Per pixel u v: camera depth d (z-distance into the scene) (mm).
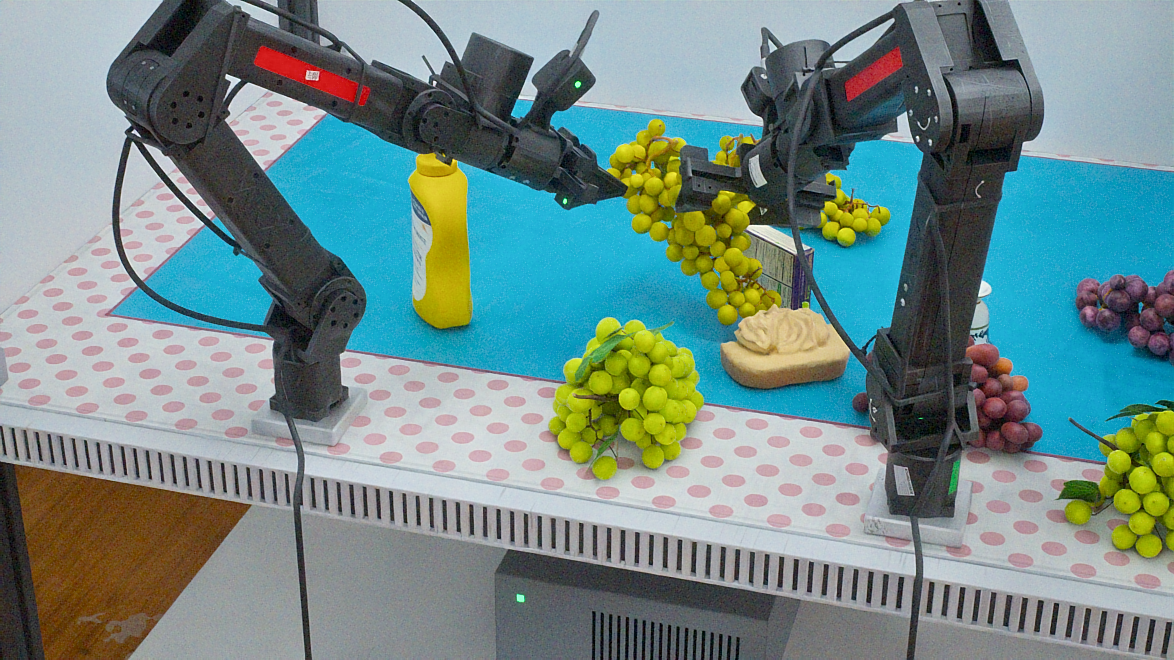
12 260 1981
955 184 1457
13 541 1955
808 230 2154
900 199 2228
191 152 1572
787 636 2357
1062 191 2249
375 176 2282
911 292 1539
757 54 2400
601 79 2475
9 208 1962
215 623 2398
